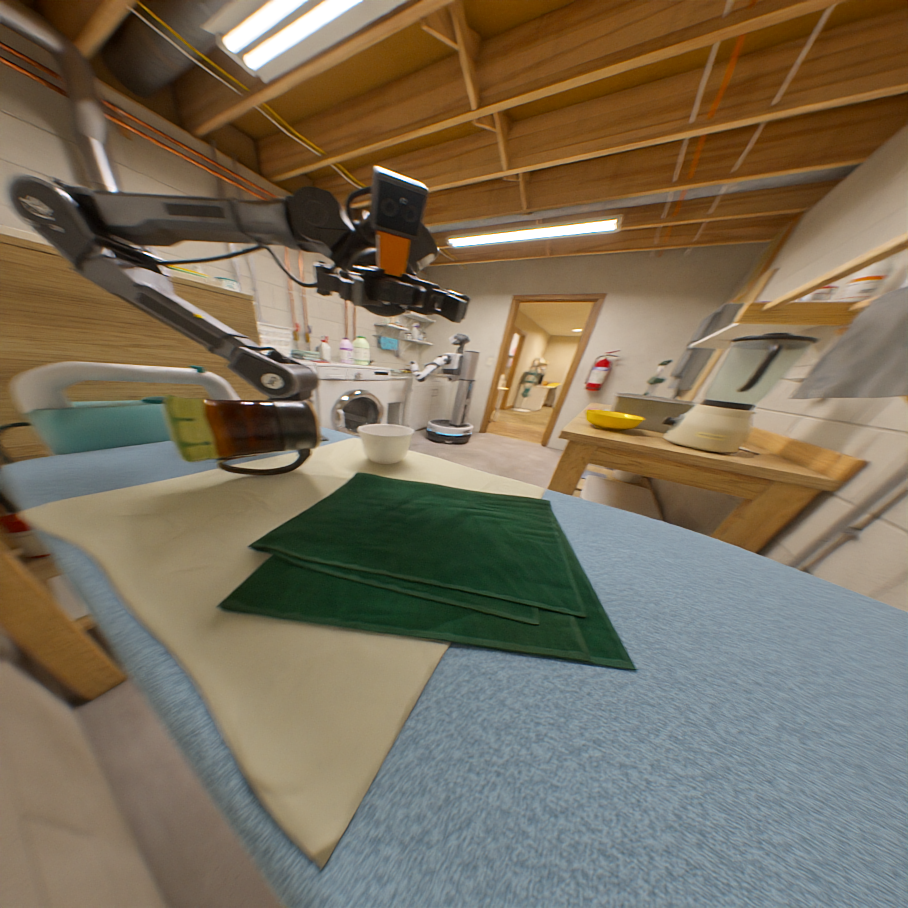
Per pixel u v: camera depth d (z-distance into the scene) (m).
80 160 1.220
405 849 0.082
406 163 1.719
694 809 0.096
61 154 1.180
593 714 0.121
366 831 0.085
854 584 0.511
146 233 0.308
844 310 0.423
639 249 2.195
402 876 0.078
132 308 0.458
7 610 0.475
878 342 0.327
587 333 2.758
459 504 0.285
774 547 0.719
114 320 0.448
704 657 0.152
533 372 6.019
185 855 0.460
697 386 1.919
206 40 1.047
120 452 0.332
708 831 0.092
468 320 3.296
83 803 0.409
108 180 1.219
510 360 7.815
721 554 0.253
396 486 0.307
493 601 0.171
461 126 1.468
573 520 0.286
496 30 1.038
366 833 0.084
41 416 0.307
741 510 0.747
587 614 0.171
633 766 0.106
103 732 0.590
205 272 1.693
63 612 0.539
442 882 0.078
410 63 1.185
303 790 0.091
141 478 0.277
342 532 0.220
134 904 0.357
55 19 1.075
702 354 1.940
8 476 0.258
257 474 0.300
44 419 0.307
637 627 0.167
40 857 0.281
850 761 0.114
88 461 0.301
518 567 0.202
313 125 1.521
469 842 0.085
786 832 0.093
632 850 0.087
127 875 0.385
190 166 1.482
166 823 0.488
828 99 0.985
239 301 0.574
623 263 2.446
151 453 0.338
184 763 0.559
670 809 0.096
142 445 0.359
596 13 0.922
